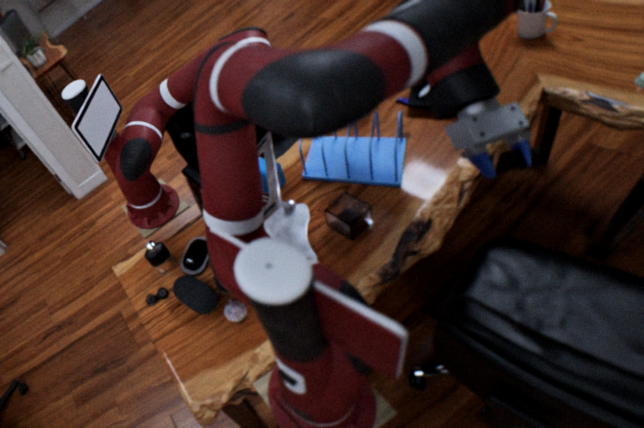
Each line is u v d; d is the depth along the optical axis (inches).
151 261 42.47
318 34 97.31
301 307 14.24
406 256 29.61
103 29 207.67
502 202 45.19
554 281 26.15
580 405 13.65
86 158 105.40
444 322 21.93
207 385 32.26
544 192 41.57
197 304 36.96
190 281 39.28
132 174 43.59
